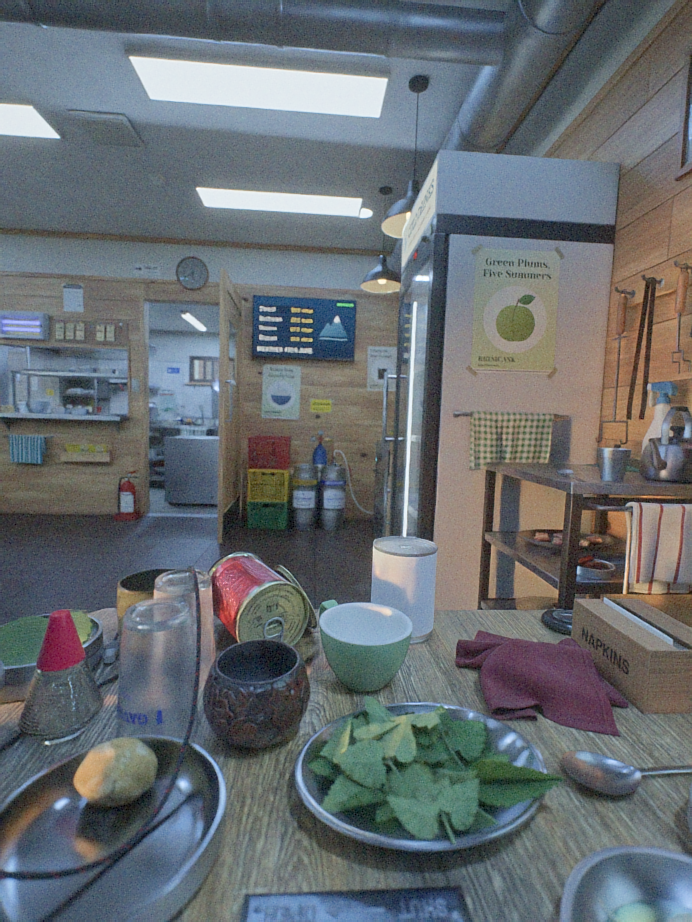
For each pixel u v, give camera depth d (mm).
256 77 2115
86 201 3460
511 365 1581
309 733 379
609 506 986
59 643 357
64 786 303
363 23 1560
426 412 1576
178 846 270
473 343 1565
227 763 343
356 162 2818
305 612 517
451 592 1640
